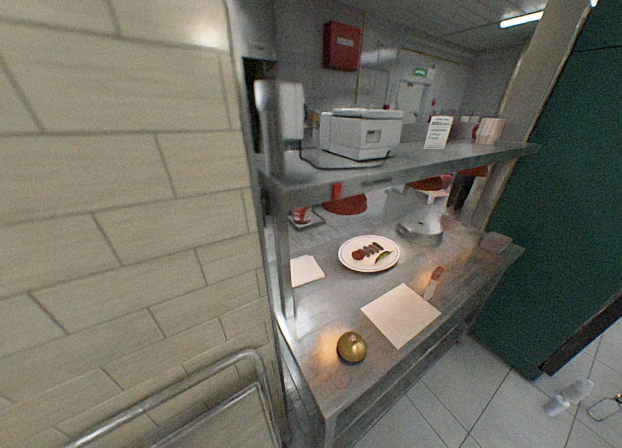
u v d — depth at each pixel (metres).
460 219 1.370
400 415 1.162
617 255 0.918
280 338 0.970
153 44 0.247
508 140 1.071
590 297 1.017
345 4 2.999
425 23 3.540
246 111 0.321
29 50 0.204
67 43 0.214
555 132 0.982
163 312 0.397
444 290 0.824
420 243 1.098
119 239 0.310
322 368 0.563
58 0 0.201
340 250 1.002
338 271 0.901
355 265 0.913
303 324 0.675
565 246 1.046
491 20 3.336
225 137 0.328
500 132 0.866
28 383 0.326
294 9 2.693
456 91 5.228
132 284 0.346
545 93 0.931
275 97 0.302
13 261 0.260
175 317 0.416
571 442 1.088
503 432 1.114
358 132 0.481
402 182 0.489
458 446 1.061
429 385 1.294
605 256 0.947
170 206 0.327
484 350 1.497
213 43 0.274
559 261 1.078
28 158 0.232
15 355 0.302
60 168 0.248
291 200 0.341
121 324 0.364
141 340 0.397
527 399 1.247
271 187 0.385
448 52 4.500
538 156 1.049
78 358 0.350
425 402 1.218
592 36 0.837
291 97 0.317
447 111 5.379
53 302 0.299
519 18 3.143
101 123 0.250
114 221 0.297
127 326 0.371
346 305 0.746
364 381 0.539
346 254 0.982
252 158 0.357
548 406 1.180
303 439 1.066
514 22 3.203
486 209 1.230
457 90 5.232
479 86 5.140
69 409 0.379
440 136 0.710
